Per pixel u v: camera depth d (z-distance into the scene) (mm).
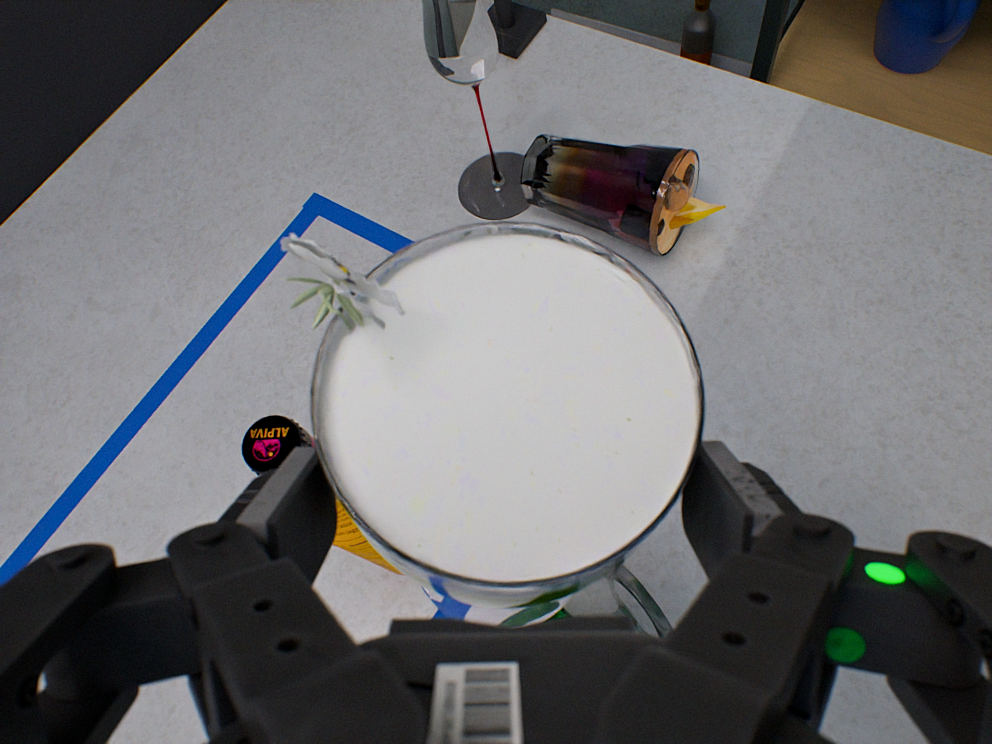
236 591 82
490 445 136
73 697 97
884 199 552
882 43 914
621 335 147
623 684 62
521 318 148
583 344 146
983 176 547
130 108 739
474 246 156
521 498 132
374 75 702
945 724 91
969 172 550
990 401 473
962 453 462
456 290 151
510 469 134
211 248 639
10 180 684
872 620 98
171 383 582
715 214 570
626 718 58
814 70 960
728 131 604
